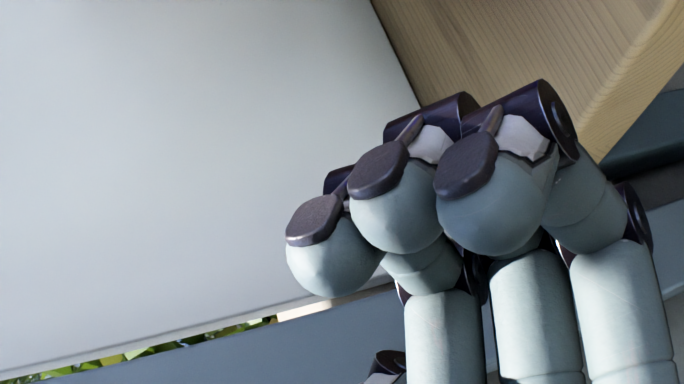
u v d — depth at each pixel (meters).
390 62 0.423
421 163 0.087
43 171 0.355
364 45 0.427
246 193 0.365
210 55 0.408
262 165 0.375
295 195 0.368
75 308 0.321
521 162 0.076
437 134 0.099
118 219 0.348
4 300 0.317
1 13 0.408
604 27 0.223
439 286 0.125
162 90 0.391
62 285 0.326
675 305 0.398
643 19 0.201
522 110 0.089
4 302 0.316
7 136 0.363
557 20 0.250
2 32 0.400
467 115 0.098
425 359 0.122
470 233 0.074
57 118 0.373
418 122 0.101
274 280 0.343
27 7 0.413
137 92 0.389
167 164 0.368
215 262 0.344
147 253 0.341
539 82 0.091
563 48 0.252
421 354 0.123
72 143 0.366
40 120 0.371
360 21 0.437
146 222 0.349
